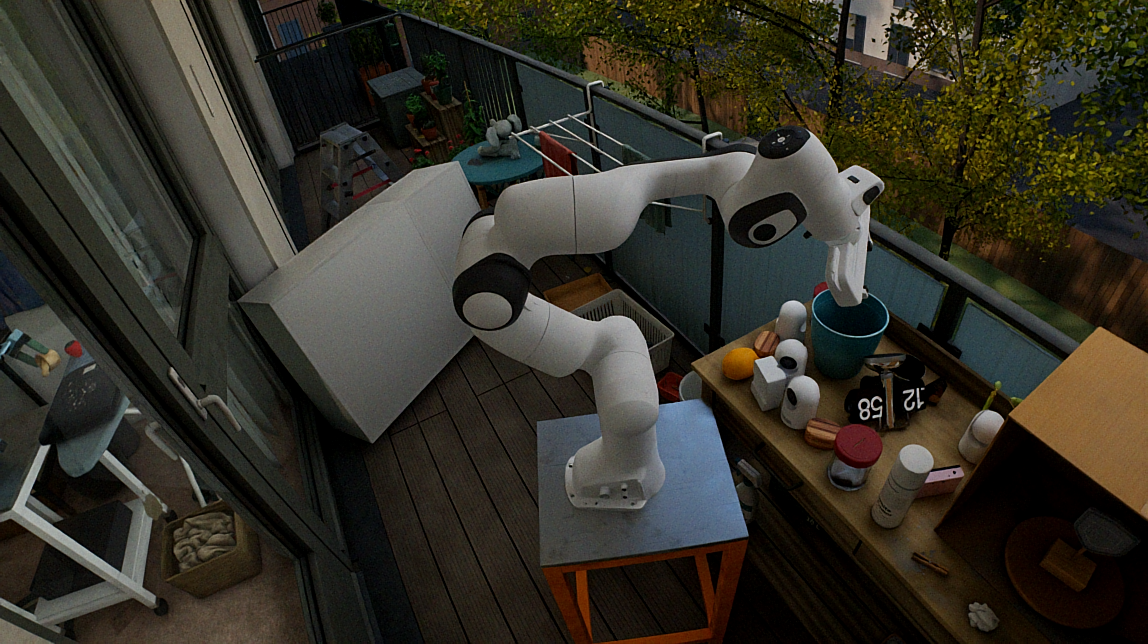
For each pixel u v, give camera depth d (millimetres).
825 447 1140
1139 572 800
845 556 1535
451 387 2662
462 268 776
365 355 2304
